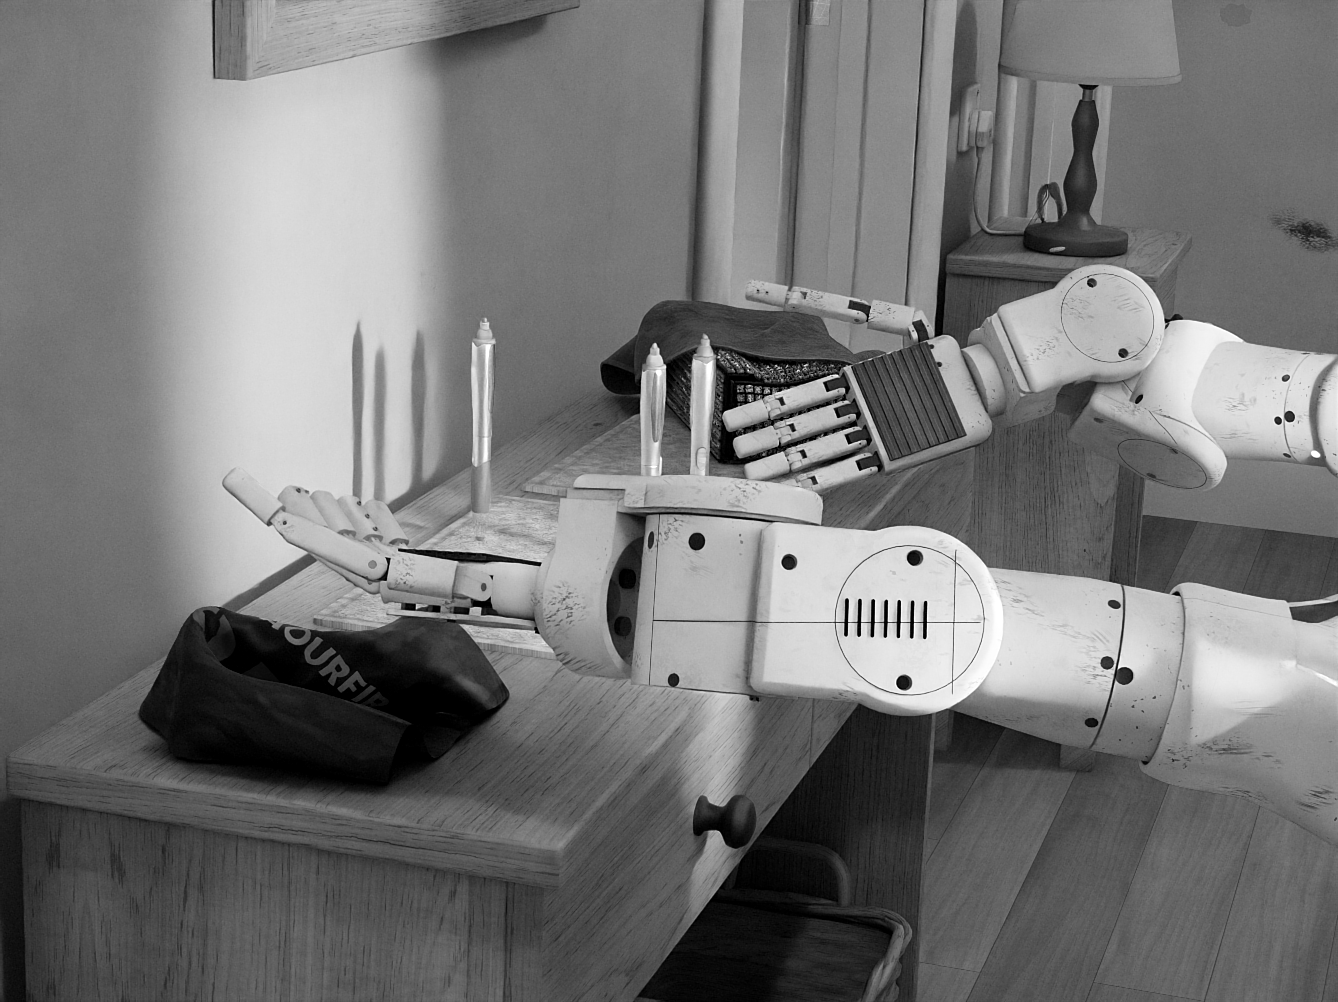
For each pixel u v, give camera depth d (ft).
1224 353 5.924
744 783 5.335
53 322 4.494
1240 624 3.809
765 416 5.908
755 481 3.810
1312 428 5.712
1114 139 15.629
